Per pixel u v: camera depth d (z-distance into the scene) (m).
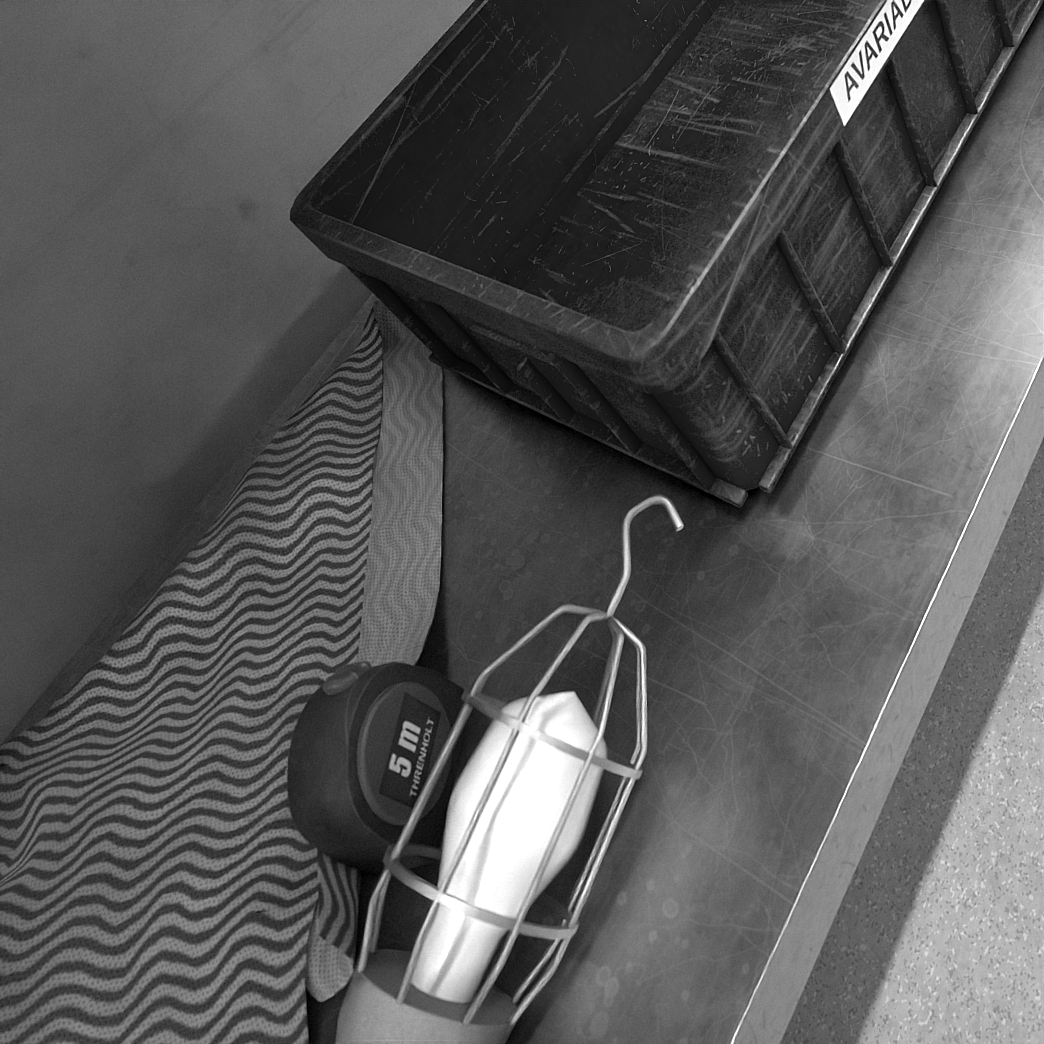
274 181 0.639
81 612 0.595
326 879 0.408
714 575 0.479
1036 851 0.571
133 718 0.511
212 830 0.456
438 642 0.500
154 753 0.487
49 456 0.566
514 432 0.565
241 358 0.643
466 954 0.365
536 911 0.413
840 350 0.512
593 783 0.395
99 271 0.568
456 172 0.590
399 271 0.473
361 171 0.541
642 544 0.500
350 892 0.419
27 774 0.486
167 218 0.592
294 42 0.633
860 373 0.522
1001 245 0.545
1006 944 0.549
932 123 0.558
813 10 0.706
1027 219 0.550
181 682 0.520
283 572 0.546
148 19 0.564
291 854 0.449
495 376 0.553
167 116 0.582
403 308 0.554
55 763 0.492
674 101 0.691
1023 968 0.541
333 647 0.512
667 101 0.693
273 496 0.556
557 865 0.383
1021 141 0.585
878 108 0.508
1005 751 0.605
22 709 0.579
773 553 0.477
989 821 0.586
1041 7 0.647
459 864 0.366
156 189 0.584
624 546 0.427
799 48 0.686
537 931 0.361
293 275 0.661
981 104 0.589
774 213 0.442
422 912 0.426
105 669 0.520
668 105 0.690
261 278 0.644
